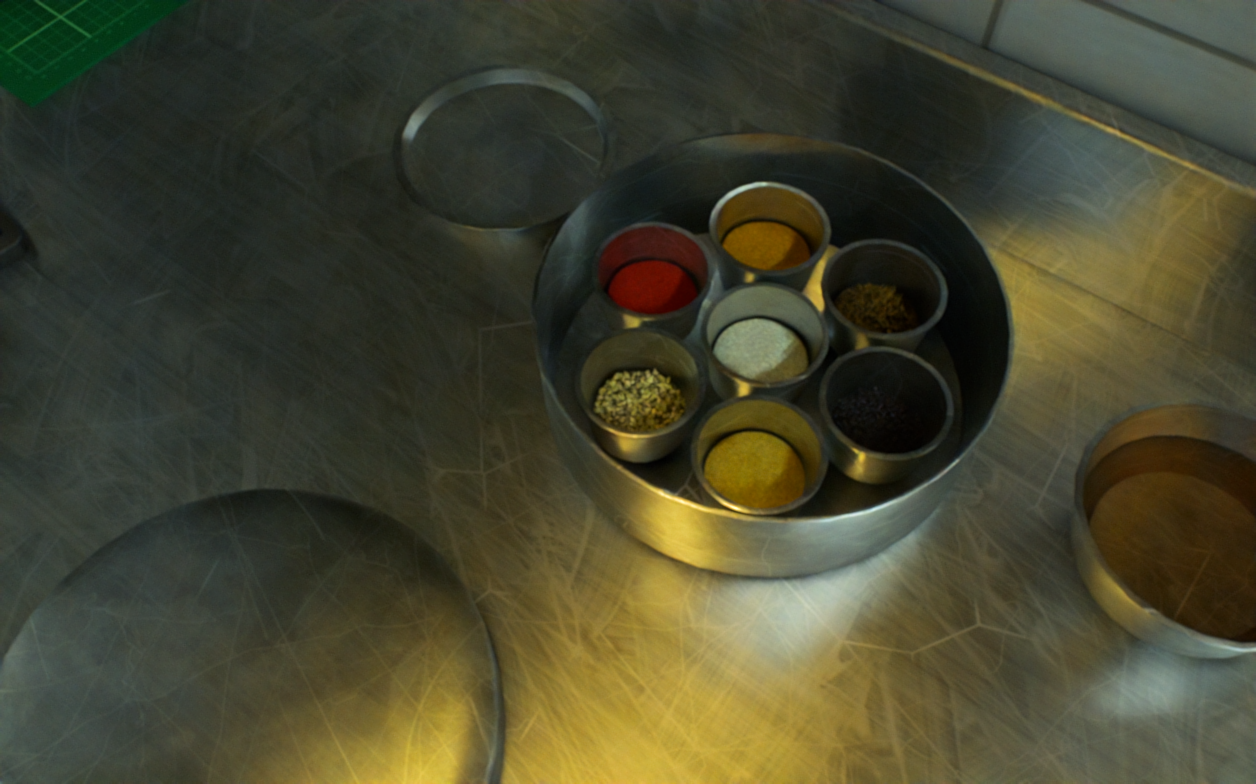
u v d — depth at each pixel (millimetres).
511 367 573
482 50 698
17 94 683
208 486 541
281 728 455
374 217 628
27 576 519
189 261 615
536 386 567
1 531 531
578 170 638
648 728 475
